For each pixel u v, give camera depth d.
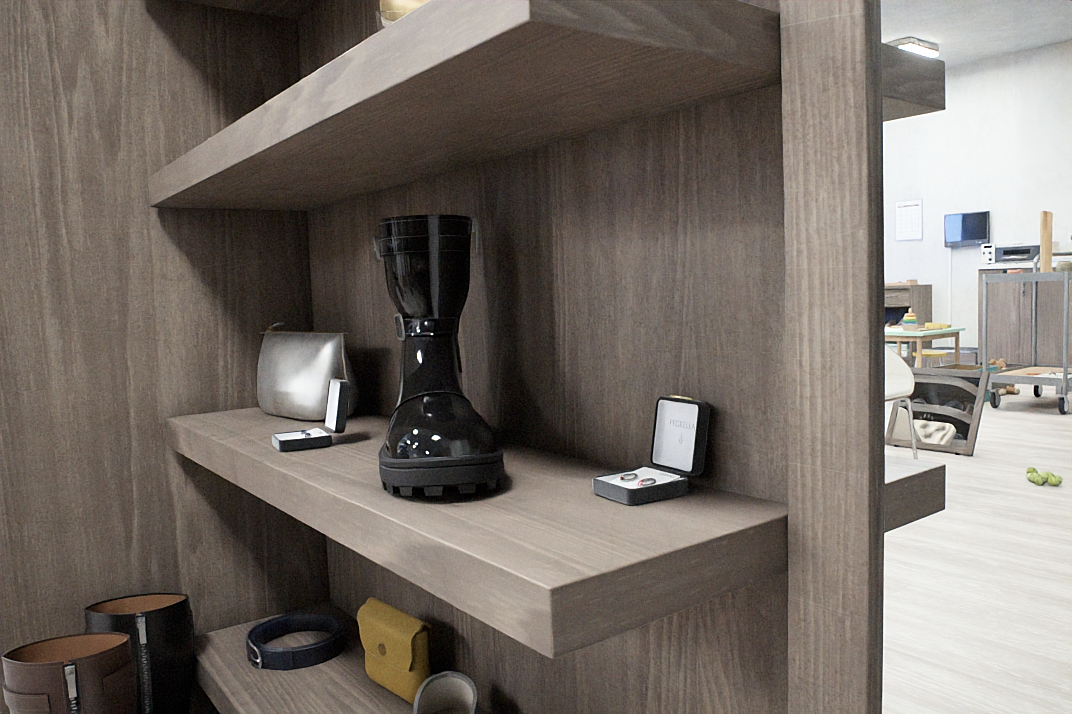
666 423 0.653
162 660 1.041
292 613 1.244
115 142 1.090
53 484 1.063
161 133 1.125
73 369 1.072
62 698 0.858
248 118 0.755
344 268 1.149
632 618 0.467
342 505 0.644
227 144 0.811
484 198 0.854
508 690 0.891
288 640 1.144
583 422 0.752
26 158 1.029
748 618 0.613
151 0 1.108
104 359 1.094
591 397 0.740
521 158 0.797
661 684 0.695
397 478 0.623
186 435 1.037
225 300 1.187
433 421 0.631
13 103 1.017
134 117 1.103
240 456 0.854
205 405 1.177
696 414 0.624
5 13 1.006
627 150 0.679
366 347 1.111
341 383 0.863
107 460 1.102
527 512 0.580
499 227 0.836
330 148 0.735
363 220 1.088
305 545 1.276
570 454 0.771
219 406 1.189
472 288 0.886
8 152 1.016
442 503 0.613
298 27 1.220
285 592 1.259
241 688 1.004
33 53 1.027
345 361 1.037
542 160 0.771
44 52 1.034
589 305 0.733
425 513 0.587
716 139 0.603
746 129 0.580
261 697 0.979
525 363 0.818
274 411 1.094
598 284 0.721
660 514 0.562
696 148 0.619
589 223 0.724
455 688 0.903
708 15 0.484
